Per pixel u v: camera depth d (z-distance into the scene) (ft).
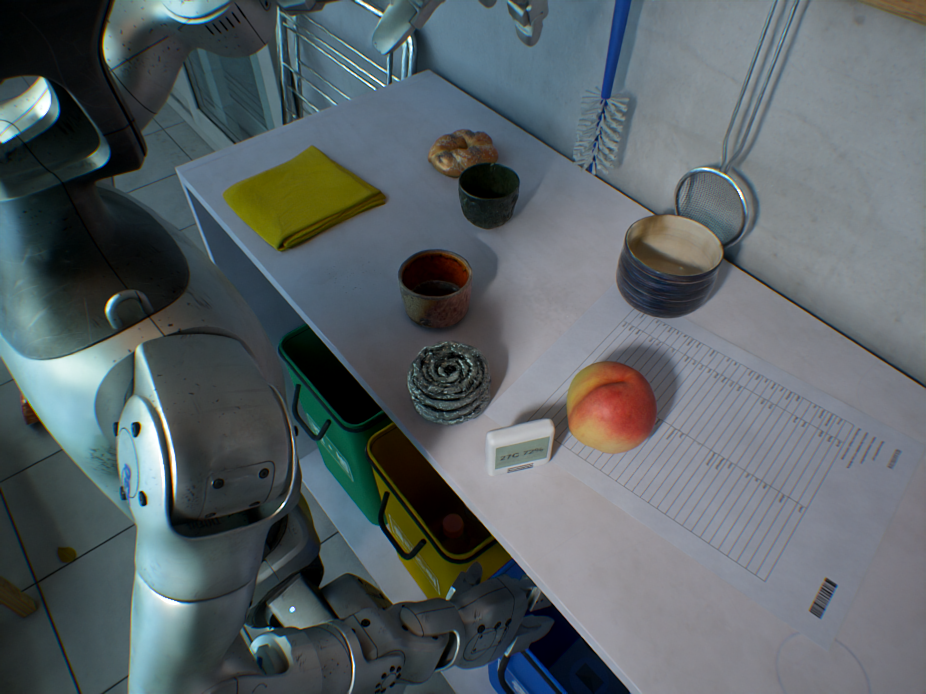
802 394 2.162
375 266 2.562
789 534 1.853
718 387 2.181
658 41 2.392
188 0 1.436
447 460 2.011
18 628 4.434
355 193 2.780
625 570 1.791
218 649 1.256
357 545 4.463
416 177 2.928
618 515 1.894
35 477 5.162
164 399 1.076
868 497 1.925
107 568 4.696
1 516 4.953
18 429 5.447
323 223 2.674
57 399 1.153
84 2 0.915
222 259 3.378
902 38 1.788
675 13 2.285
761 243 2.462
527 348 2.294
